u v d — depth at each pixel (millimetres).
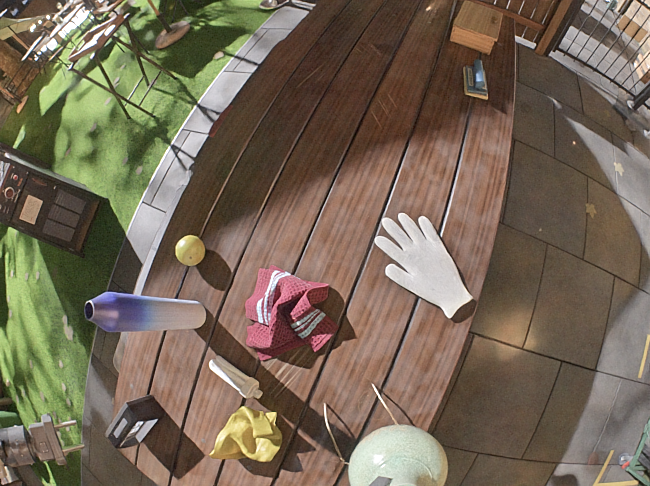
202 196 640
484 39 631
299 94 686
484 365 1163
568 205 1294
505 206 1336
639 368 997
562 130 1407
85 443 1183
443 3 763
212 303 575
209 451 493
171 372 545
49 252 1612
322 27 760
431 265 528
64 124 2045
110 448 1174
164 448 497
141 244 1485
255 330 536
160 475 477
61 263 1553
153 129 1707
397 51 700
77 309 1443
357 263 567
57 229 1249
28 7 3147
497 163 590
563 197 1308
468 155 601
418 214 579
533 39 1524
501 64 666
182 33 1978
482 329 1205
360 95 666
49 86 2566
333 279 564
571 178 1329
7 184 796
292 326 523
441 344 514
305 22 777
